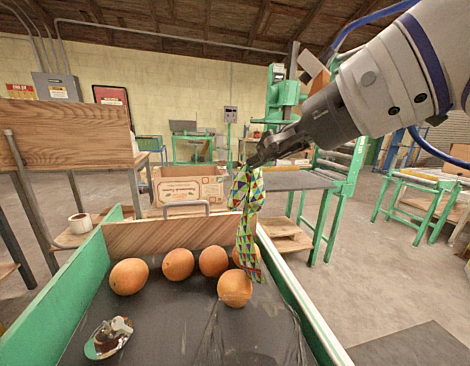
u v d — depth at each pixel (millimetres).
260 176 384
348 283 1427
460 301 1317
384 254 1775
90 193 2871
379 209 2230
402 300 1305
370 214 2586
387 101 163
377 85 159
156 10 2977
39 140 854
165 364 283
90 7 2652
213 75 3930
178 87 3845
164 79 3734
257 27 3114
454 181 1722
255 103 4356
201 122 4202
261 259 511
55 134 861
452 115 6034
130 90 3657
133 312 357
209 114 4185
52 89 3234
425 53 138
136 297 387
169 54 3610
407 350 1005
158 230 479
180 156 4351
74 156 912
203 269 416
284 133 232
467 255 1750
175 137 3681
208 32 3187
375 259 1702
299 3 2955
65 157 904
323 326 314
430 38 135
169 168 1390
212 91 4034
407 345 1029
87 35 3240
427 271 1584
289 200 1853
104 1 2799
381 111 170
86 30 3215
